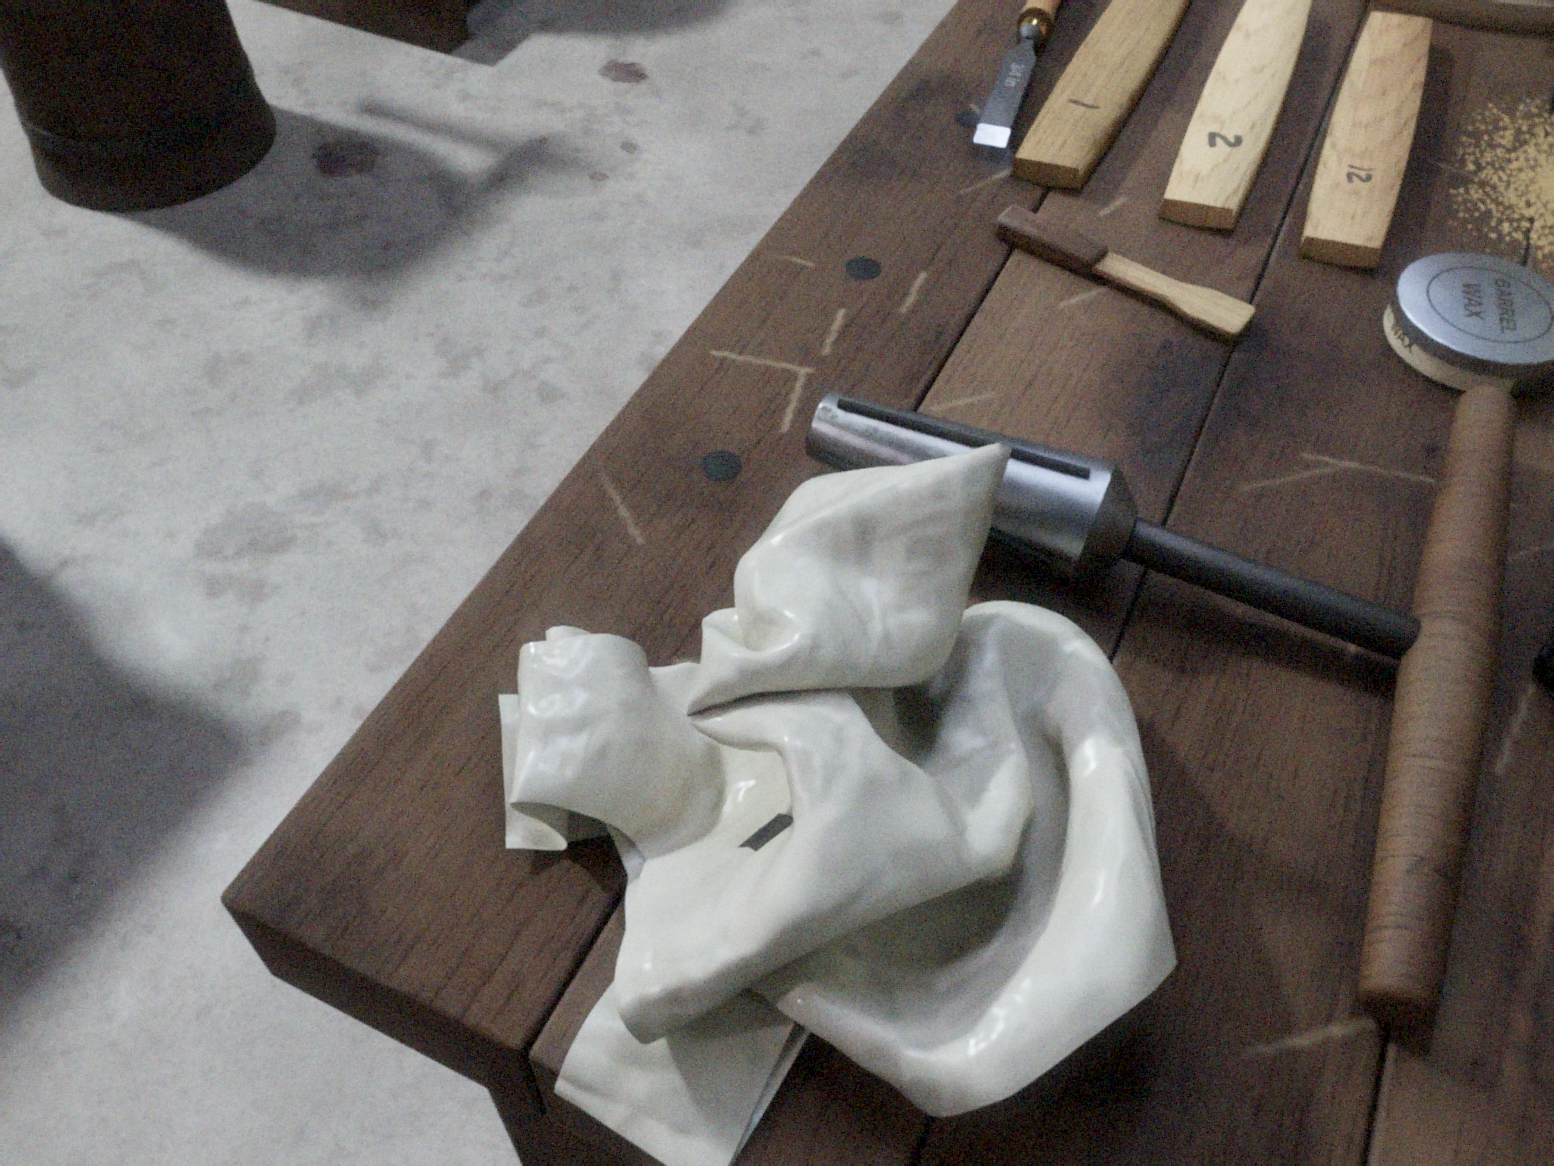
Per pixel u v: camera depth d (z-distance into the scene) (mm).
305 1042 1269
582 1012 418
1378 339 641
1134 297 659
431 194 2183
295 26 2535
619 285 2036
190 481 1748
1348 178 706
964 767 431
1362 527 560
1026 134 754
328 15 2540
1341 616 495
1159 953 383
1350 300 661
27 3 1891
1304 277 672
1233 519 562
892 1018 385
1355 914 444
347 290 2015
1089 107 746
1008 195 714
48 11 1900
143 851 1397
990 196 714
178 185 2135
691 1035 400
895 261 674
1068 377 619
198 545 1676
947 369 621
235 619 1600
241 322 1962
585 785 429
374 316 1976
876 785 380
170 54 2017
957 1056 368
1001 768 424
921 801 388
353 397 1860
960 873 384
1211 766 481
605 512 557
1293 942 437
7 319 1956
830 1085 405
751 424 594
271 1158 1200
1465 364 604
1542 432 601
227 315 1971
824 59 2492
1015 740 434
